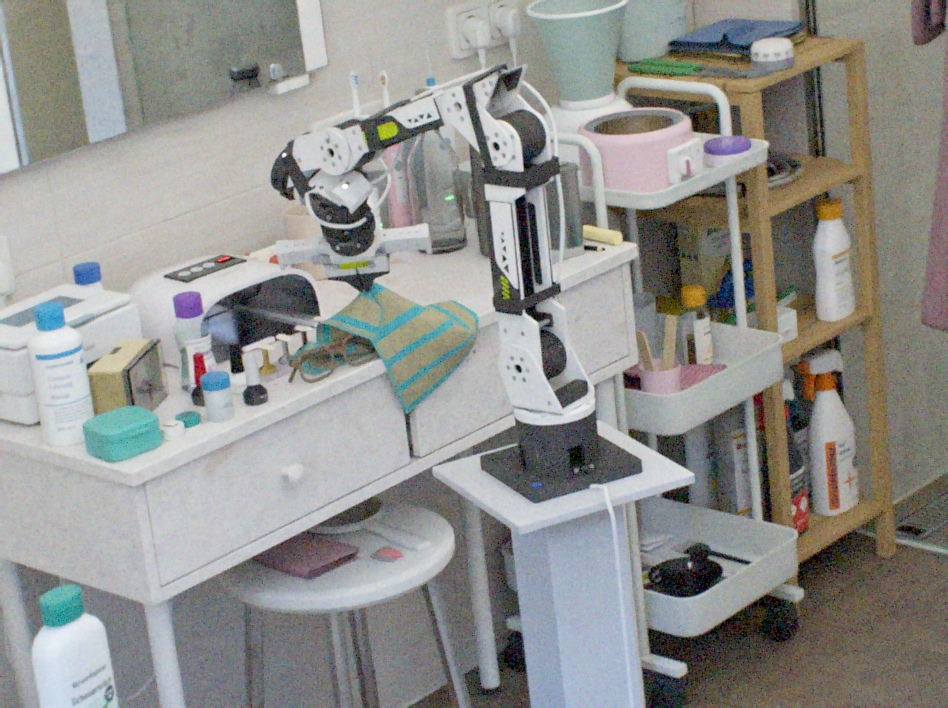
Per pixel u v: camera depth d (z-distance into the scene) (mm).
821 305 4129
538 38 3991
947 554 4294
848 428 4226
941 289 3920
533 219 2926
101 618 3500
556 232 3496
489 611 3945
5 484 3135
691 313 3949
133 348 3118
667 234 4300
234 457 3065
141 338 3222
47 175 3326
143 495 2967
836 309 4121
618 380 3714
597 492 2909
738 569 4009
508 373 2940
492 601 4102
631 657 3033
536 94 2896
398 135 2927
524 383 2930
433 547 3393
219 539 3066
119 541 3007
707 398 3733
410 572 3329
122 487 2969
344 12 3676
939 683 3863
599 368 3551
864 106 4064
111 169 3402
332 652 3342
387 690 3948
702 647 4065
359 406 3210
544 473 2940
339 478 3202
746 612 4168
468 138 2863
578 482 2915
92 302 3188
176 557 3019
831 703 3841
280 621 3755
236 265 3333
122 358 3086
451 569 4018
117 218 3421
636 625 3740
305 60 3591
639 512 4192
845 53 4005
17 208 3297
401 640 3955
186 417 3040
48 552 3118
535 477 2932
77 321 3130
